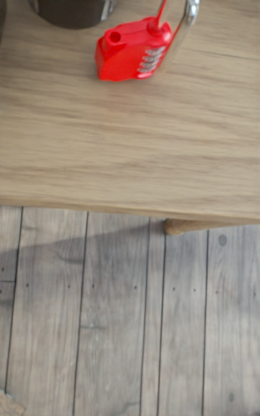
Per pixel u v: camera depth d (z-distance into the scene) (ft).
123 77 0.904
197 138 0.939
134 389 3.229
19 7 0.903
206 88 0.959
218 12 0.992
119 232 3.369
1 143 0.858
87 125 0.896
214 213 0.924
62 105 0.892
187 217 0.984
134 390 3.228
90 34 0.925
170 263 3.413
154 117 0.927
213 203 0.926
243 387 3.389
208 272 3.463
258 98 0.981
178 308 3.376
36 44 0.899
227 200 0.933
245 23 1.001
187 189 0.919
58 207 0.939
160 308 3.349
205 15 0.984
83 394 3.156
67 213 3.313
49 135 0.878
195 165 0.930
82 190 0.876
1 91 0.872
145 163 0.909
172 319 3.355
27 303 3.169
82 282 3.285
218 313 3.432
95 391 3.175
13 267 3.185
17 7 0.902
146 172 0.906
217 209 0.925
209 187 0.929
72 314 3.218
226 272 3.491
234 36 0.991
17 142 0.864
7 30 0.891
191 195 0.919
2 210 3.225
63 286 3.234
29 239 3.233
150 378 3.262
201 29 0.977
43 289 3.203
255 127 0.969
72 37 0.916
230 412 3.343
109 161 0.895
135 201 0.893
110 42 0.764
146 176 0.905
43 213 3.279
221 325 3.423
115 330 3.262
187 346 3.349
